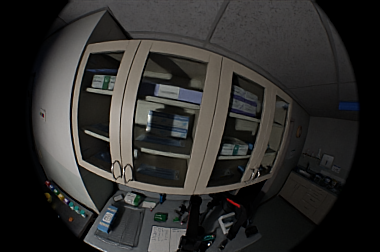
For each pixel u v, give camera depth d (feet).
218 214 1.746
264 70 2.049
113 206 1.188
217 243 0.811
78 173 0.719
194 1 0.719
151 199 1.980
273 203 3.312
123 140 0.876
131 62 0.813
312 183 1.773
